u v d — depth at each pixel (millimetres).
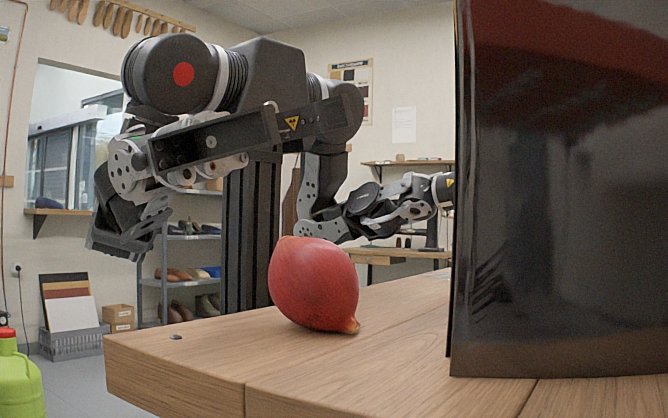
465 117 281
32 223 2904
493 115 278
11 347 1559
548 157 270
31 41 2787
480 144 279
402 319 457
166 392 295
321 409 237
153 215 496
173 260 4035
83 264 3271
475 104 280
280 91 699
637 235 257
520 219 273
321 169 857
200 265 4306
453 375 281
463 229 281
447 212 3736
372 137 4273
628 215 259
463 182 281
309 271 378
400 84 4151
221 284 728
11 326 2732
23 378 1519
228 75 635
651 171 256
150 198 445
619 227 260
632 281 257
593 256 263
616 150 261
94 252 3357
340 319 386
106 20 3276
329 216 868
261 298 712
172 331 368
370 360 318
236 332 381
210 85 625
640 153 258
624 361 257
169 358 296
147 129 593
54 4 2871
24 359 1605
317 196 878
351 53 4396
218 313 4065
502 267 275
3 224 2707
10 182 2734
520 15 274
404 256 3581
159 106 585
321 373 287
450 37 3928
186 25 4008
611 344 259
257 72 666
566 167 267
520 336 272
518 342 272
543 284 269
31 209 2773
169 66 574
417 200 765
